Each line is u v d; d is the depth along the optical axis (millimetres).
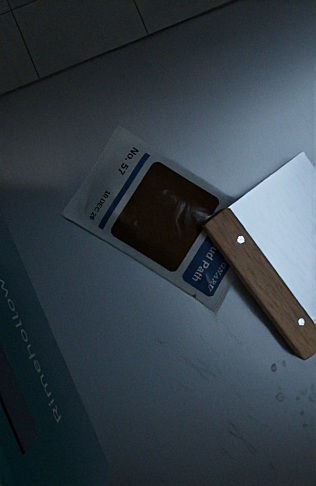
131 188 489
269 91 507
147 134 507
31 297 479
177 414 499
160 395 500
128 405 500
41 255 505
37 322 465
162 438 498
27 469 321
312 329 480
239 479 496
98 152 507
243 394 499
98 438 499
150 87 509
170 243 486
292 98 506
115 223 491
